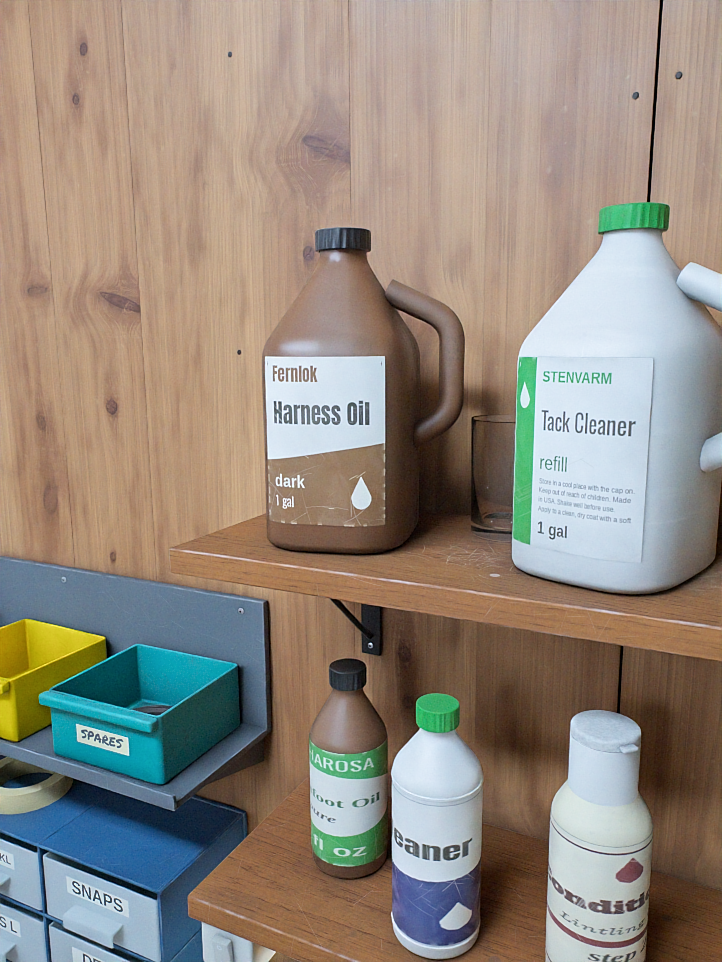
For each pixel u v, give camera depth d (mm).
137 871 838
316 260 776
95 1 841
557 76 647
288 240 786
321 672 859
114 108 854
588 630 490
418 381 661
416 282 733
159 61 818
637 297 494
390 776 842
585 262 662
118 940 850
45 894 900
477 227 699
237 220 809
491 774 786
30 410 994
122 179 865
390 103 715
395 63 707
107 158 870
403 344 603
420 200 718
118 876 833
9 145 932
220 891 700
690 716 689
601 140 641
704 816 698
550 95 652
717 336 523
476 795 608
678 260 631
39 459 1002
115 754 798
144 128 841
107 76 851
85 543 990
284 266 793
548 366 511
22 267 957
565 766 749
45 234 930
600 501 499
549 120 656
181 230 843
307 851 753
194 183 825
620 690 734
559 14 639
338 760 689
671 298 499
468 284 711
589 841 550
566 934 573
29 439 1004
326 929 655
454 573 561
